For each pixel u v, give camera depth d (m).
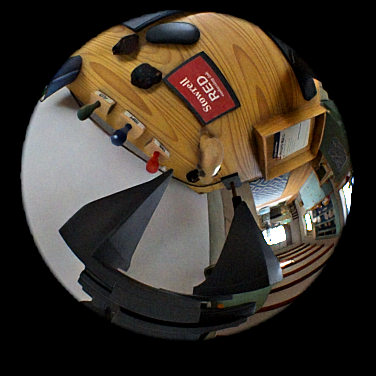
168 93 0.132
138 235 0.059
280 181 1.636
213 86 0.109
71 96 0.074
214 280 0.054
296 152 0.188
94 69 0.053
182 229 0.295
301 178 1.518
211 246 0.402
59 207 0.062
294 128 0.131
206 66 0.083
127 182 0.200
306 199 1.599
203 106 0.139
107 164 0.169
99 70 0.061
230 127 0.180
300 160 0.183
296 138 0.150
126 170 0.207
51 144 0.055
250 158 0.245
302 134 0.132
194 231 0.342
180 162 0.272
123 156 0.209
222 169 0.289
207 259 0.339
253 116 0.151
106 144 0.175
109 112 0.134
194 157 0.255
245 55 0.057
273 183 1.701
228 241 0.074
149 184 0.057
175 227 0.274
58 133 0.068
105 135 0.175
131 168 0.220
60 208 0.063
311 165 1.086
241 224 0.070
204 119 0.158
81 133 0.120
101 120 0.167
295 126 0.126
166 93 0.132
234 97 0.119
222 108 0.138
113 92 0.112
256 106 0.132
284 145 0.179
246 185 1.157
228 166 0.277
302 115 0.082
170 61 0.084
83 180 0.117
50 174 0.055
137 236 0.058
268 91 0.099
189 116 0.168
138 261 0.144
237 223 0.075
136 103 0.141
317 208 1.138
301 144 0.157
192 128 0.189
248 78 0.093
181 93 0.122
